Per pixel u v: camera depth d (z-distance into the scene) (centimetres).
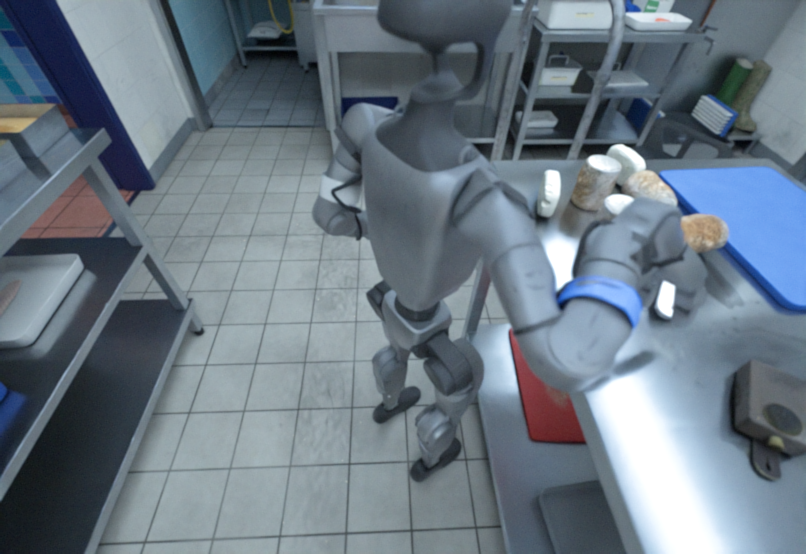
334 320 169.7
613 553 92.6
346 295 179.6
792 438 44.6
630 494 43.2
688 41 203.1
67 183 88.2
